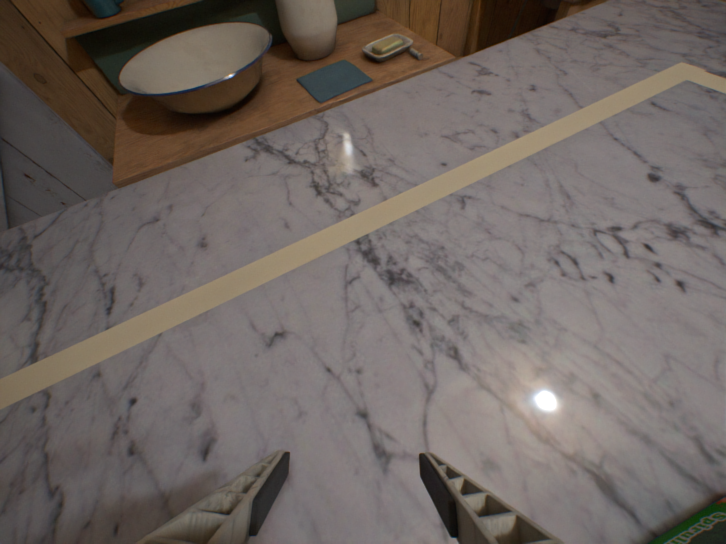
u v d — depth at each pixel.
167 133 0.712
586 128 0.417
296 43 0.793
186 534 0.058
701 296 0.272
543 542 0.051
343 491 0.224
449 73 0.548
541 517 0.203
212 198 0.434
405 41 0.798
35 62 0.755
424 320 0.291
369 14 0.974
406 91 0.533
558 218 0.339
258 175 0.451
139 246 0.397
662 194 0.339
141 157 0.667
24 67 0.754
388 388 0.260
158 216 0.426
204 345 0.305
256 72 0.684
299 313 0.312
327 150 0.464
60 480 0.253
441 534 0.205
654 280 0.285
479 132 0.442
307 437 0.247
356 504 0.219
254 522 0.066
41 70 0.770
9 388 0.306
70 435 0.272
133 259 0.385
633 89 0.452
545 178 0.375
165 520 0.228
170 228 0.409
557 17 0.863
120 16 0.698
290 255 0.357
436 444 0.233
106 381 0.297
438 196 0.380
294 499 0.225
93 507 0.239
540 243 0.323
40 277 0.388
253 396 0.271
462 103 0.490
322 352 0.286
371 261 0.338
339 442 0.242
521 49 0.564
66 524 0.235
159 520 0.229
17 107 0.695
